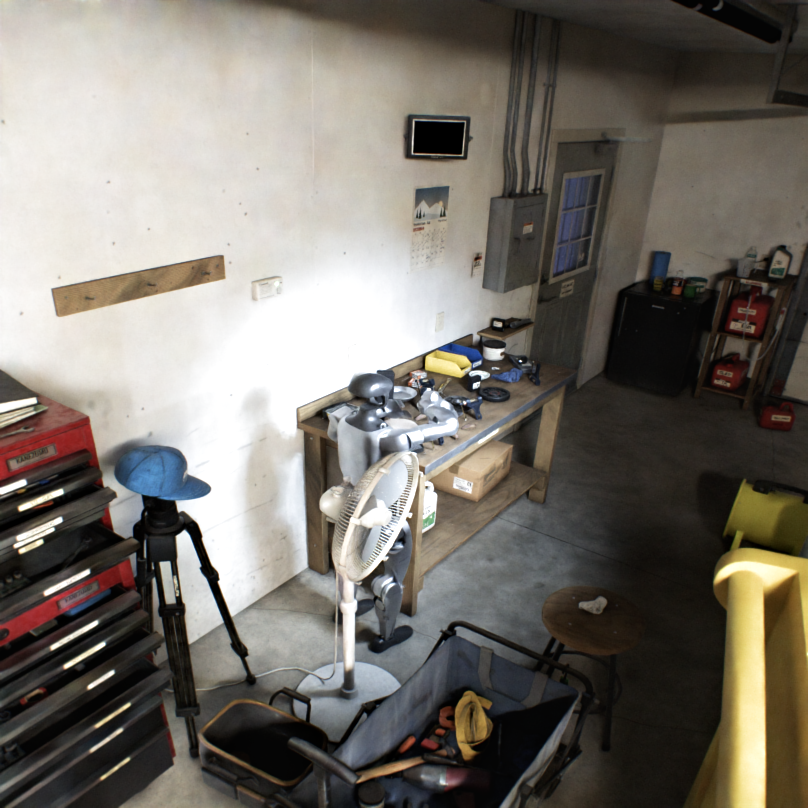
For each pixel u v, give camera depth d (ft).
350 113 8.305
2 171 5.440
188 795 7.181
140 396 7.296
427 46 8.975
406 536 8.436
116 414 7.129
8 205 5.572
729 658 4.189
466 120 8.911
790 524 10.666
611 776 7.565
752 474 14.038
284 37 7.152
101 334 6.680
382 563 9.977
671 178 17.273
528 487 11.932
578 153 13.556
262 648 9.238
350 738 6.098
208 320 7.683
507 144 11.208
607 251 16.490
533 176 12.411
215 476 8.592
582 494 13.147
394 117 8.953
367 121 8.584
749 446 15.197
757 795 3.272
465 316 12.157
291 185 7.966
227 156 7.128
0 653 5.191
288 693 7.470
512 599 10.332
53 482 5.000
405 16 8.457
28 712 4.948
